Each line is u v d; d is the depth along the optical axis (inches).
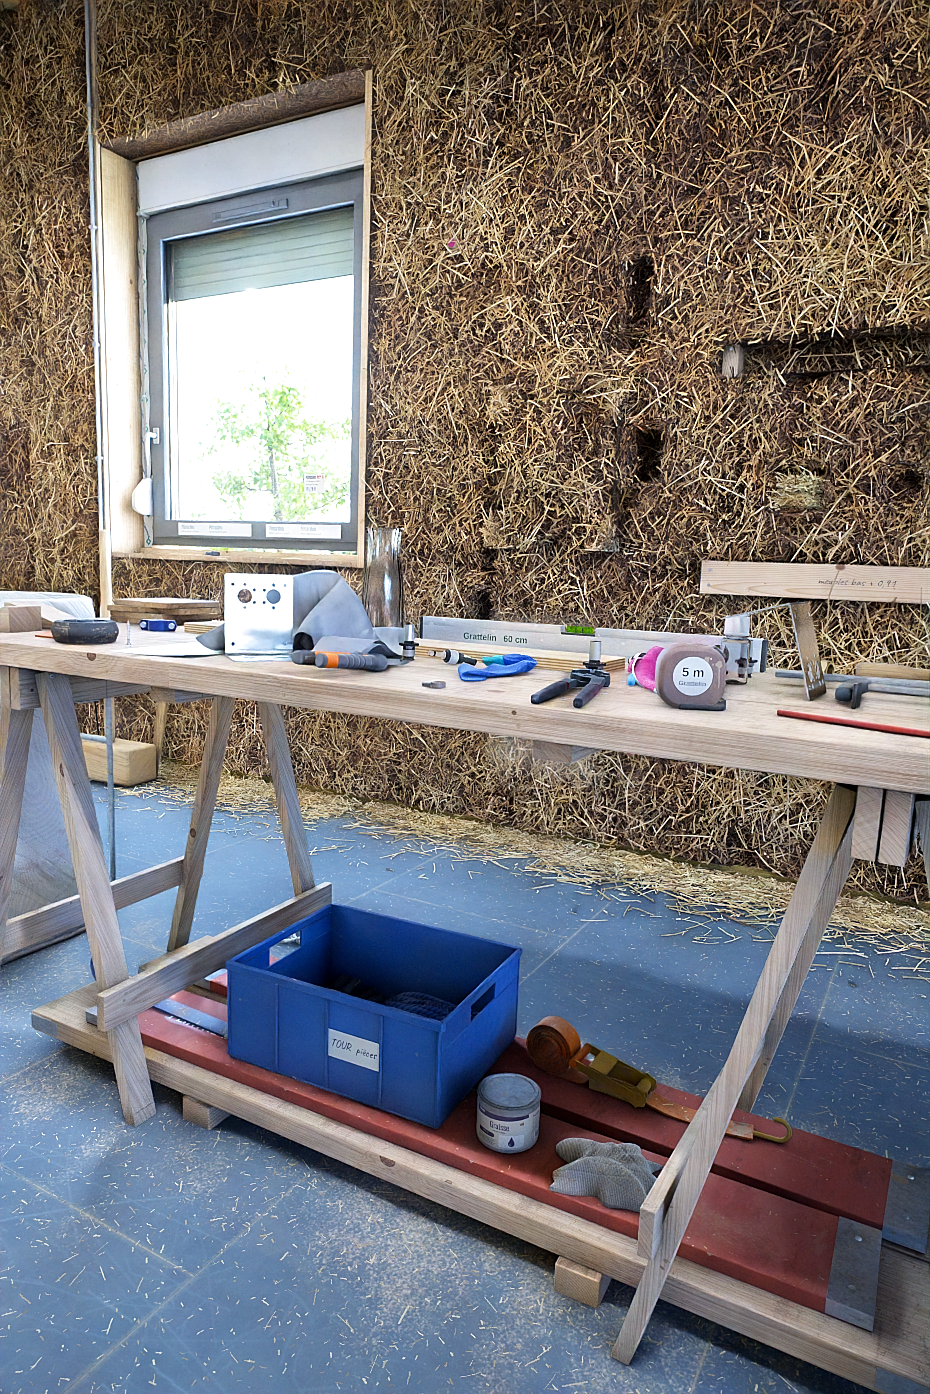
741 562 98.95
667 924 92.04
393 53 112.95
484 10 106.77
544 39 104.42
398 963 64.76
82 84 140.02
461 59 109.64
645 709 37.41
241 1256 46.43
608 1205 45.32
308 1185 51.86
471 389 113.57
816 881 34.02
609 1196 45.48
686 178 99.62
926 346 92.12
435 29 109.06
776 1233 44.12
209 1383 39.26
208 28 126.99
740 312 95.68
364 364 120.18
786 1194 47.34
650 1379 40.25
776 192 93.66
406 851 112.10
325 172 126.29
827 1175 48.53
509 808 119.58
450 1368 40.43
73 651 51.51
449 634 61.93
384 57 112.36
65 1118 57.14
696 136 98.06
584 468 107.47
